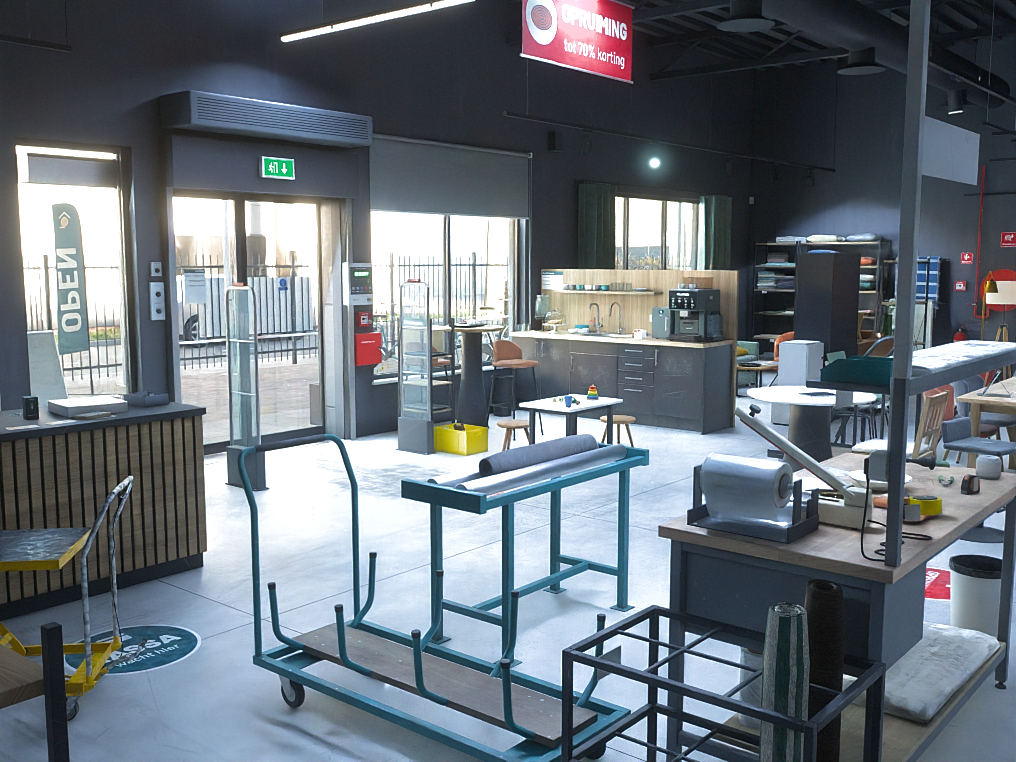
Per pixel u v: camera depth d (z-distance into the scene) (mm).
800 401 6902
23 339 7234
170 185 7873
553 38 6223
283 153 8616
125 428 5192
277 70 8740
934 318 14205
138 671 4236
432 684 3584
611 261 12597
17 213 7130
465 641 4570
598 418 10826
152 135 7881
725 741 3234
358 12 9389
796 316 10749
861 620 2905
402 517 6766
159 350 8079
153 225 7950
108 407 5308
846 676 3602
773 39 13461
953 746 3586
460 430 9055
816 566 2903
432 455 8905
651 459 8729
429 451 8954
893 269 14505
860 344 11228
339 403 9675
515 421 9033
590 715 3341
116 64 7607
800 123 15181
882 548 2973
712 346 9961
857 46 9173
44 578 4923
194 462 5546
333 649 3905
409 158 10025
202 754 3527
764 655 2566
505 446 8900
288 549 6019
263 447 3970
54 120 7279
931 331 13962
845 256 10688
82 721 3778
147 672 4227
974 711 3863
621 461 4901
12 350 7180
